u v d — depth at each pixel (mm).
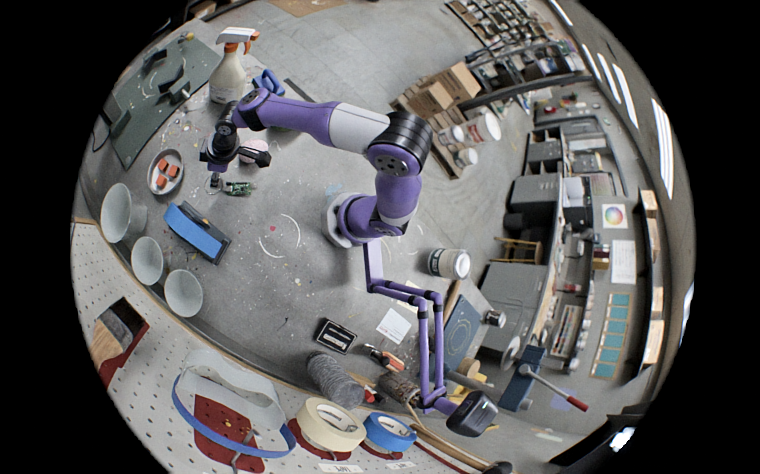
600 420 729
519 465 352
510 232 3126
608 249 1660
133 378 76
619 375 894
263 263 512
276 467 141
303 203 568
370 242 582
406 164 224
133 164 255
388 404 715
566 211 2270
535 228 2935
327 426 249
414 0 2025
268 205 515
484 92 2094
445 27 2423
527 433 897
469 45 2817
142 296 224
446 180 2210
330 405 328
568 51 823
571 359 1410
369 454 288
